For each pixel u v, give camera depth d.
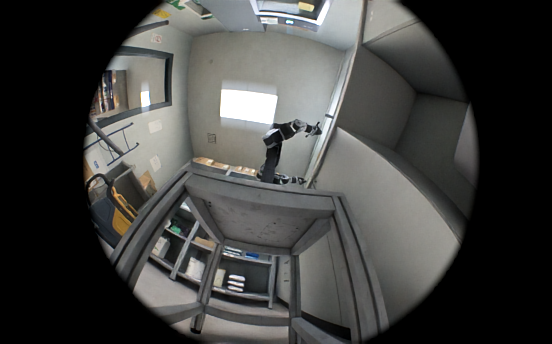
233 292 0.529
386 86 0.378
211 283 0.229
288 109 2.047
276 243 0.401
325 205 0.201
